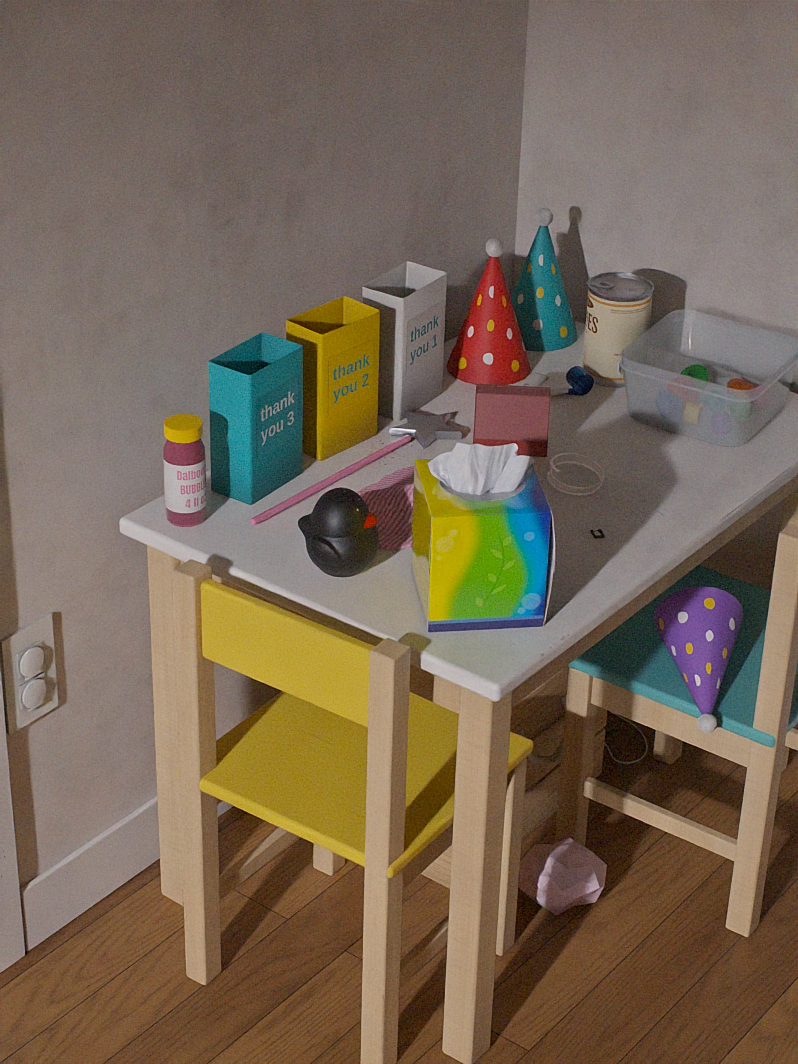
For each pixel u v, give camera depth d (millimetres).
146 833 2449
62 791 2311
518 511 1953
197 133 2131
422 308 2344
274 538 2151
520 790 2257
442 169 2500
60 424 2111
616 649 2391
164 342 2198
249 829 2543
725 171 2452
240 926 2392
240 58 2145
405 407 2379
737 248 2483
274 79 2199
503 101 2556
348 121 2323
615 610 2074
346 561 2056
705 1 2380
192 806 2187
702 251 2515
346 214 2377
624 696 2368
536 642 1997
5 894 2272
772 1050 2241
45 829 2309
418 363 2373
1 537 2097
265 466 2205
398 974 2147
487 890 2099
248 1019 2263
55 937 2367
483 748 2004
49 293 2036
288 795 2144
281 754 2204
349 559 2055
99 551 2226
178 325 2207
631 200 2549
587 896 2402
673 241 2535
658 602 2480
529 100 2584
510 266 2694
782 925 2416
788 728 2278
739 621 2353
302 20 2203
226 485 2215
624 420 2397
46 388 2077
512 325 2457
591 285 2449
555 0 2504
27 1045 2220
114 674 2316
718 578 2530
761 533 2624
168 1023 2254
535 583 1993
